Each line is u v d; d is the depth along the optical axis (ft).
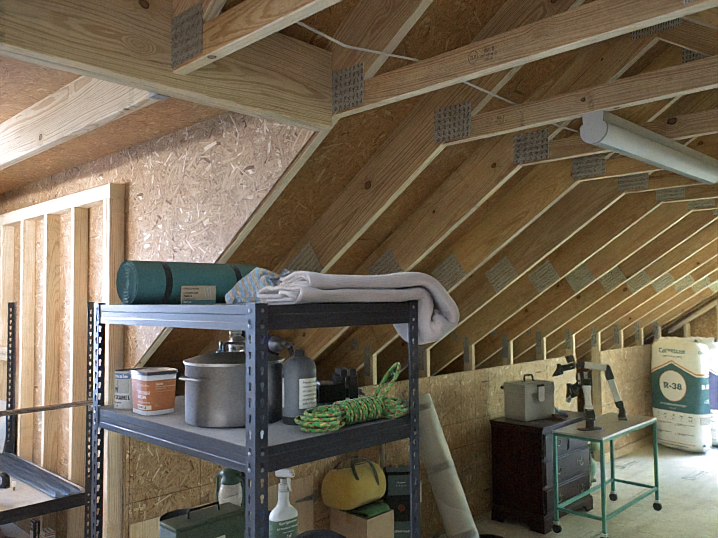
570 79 9.589
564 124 9.684
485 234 12.939
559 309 20.403
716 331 27.423
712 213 17.381
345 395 6.588
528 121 7.810
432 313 6.454
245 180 8.425
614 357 24.420
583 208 13.606
